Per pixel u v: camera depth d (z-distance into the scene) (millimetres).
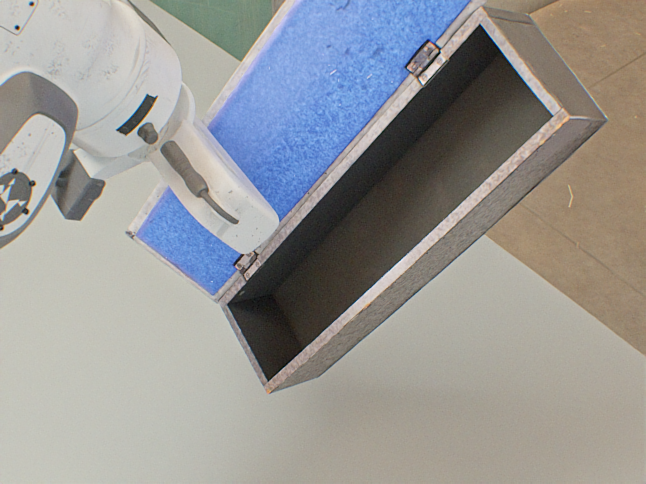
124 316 912
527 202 2057
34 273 957
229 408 829
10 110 382
